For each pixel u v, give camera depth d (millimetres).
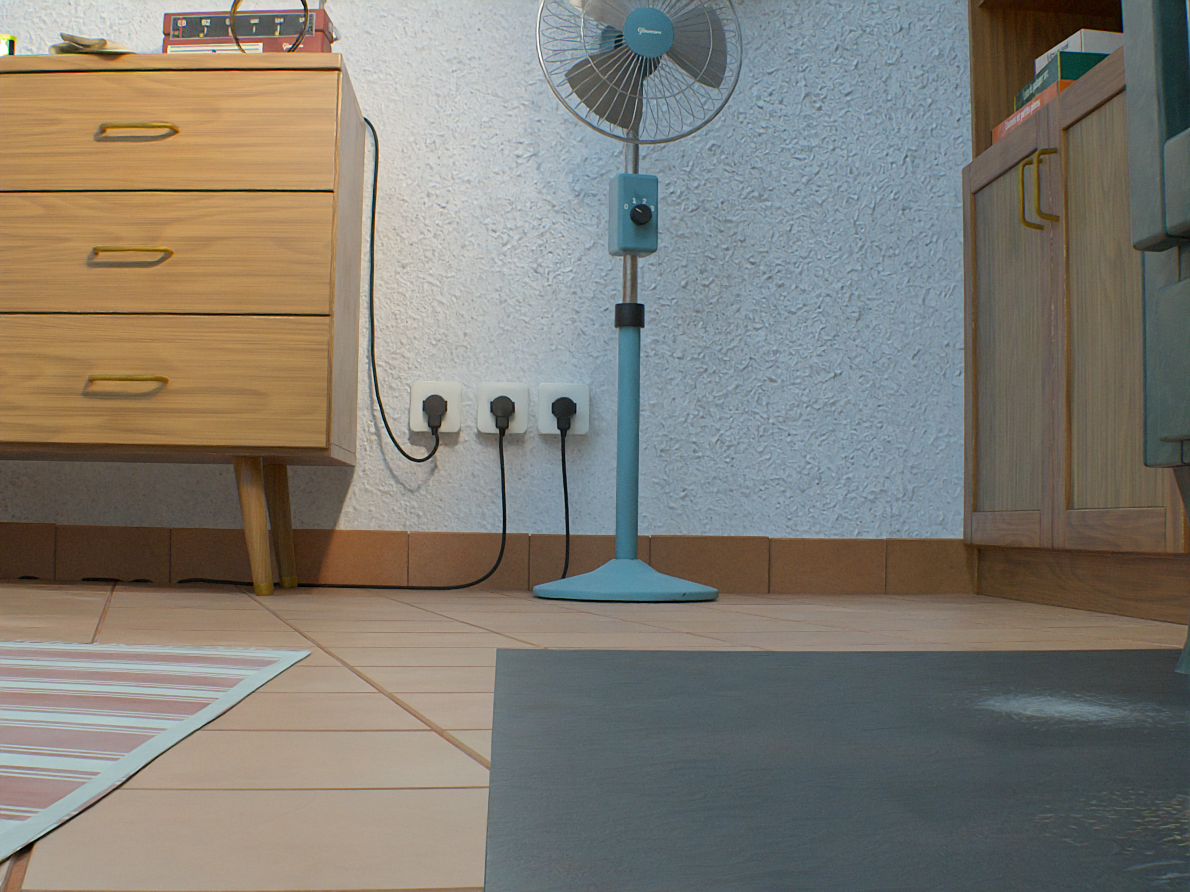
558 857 551
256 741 847
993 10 2878
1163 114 1147
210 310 2385
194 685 1094
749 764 776
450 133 2873
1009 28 2877
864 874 524
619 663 1342
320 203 2398
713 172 2887
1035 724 928
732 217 2885
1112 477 2144
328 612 2050
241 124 2398
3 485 2817
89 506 2822
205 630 1670
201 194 2392
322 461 2598
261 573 2446
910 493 2878
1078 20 2883
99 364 2376
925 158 2903
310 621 1861
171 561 2814
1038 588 2507
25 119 2386
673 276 2877
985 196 2756
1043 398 2421
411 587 2781
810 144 2896
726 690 1129
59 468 2822
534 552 2839
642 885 509
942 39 2914
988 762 778
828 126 2899
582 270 2871
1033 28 2879
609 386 2865
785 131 2896
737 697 1083
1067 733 885
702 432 2868
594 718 957
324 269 2394
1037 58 2877
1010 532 2575
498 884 507
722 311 2878
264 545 2451
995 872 523
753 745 844
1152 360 1248
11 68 2384
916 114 2906
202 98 2398
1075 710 998
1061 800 663
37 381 2371
